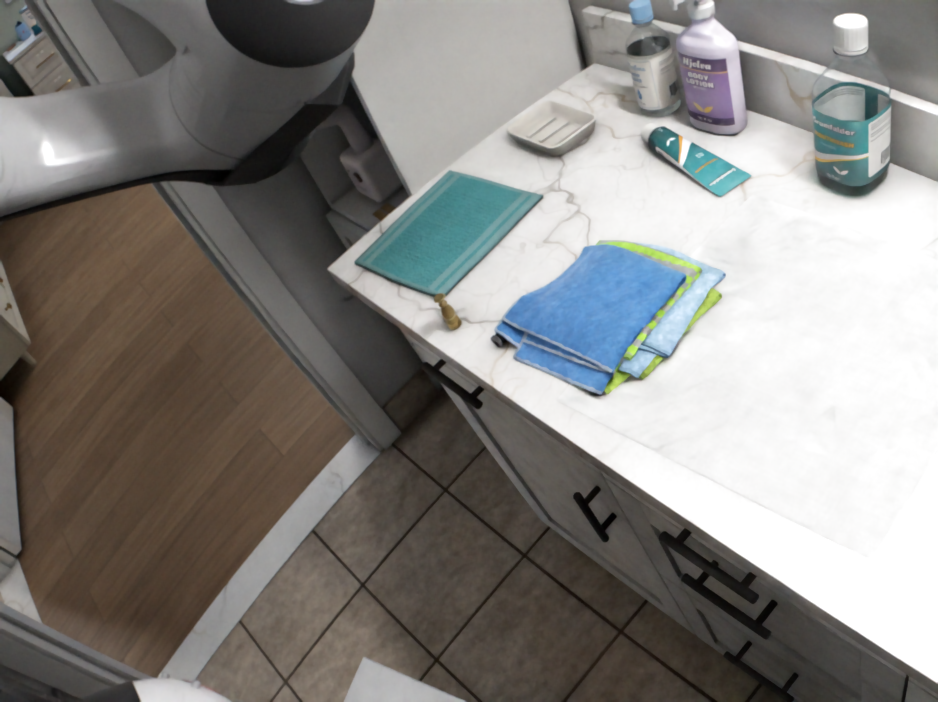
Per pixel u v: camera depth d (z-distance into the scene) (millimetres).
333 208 1306
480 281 859
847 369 790
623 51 1019
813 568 697
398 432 1838
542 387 786
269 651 1588
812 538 710
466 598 1655
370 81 816
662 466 743
